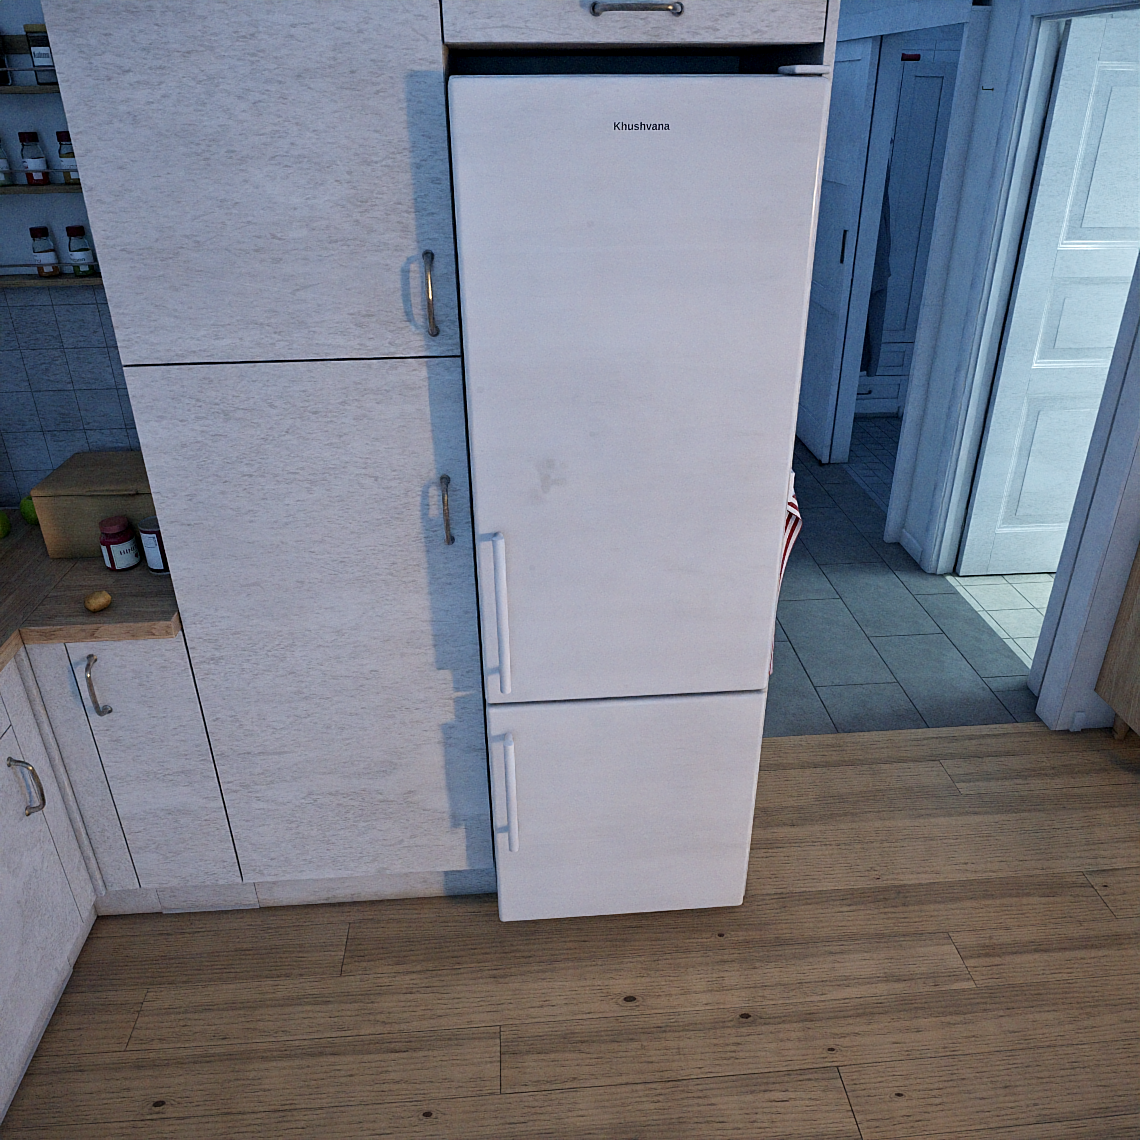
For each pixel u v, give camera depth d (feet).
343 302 5.234
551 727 6.433
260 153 4.847
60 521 6.617
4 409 7.206
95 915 7.466
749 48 5.403
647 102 4.675
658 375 5.338
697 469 5.628
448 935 7.339
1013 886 7.750
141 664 6.208
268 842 7.010
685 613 6.094
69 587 6.356
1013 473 12.082
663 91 4.657
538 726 6.420
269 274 5.131
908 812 8.566
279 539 5.871
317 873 7.194
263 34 4.600
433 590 6.129
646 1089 6.188
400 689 6.468
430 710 6.570
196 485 5.661
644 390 5.372
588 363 5.272
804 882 7.813
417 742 6.690
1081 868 7.922
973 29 10.624
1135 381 8.105
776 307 5.211
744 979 6.957
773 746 9.446
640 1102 6.107
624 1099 6.126
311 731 6.571
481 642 6.650
